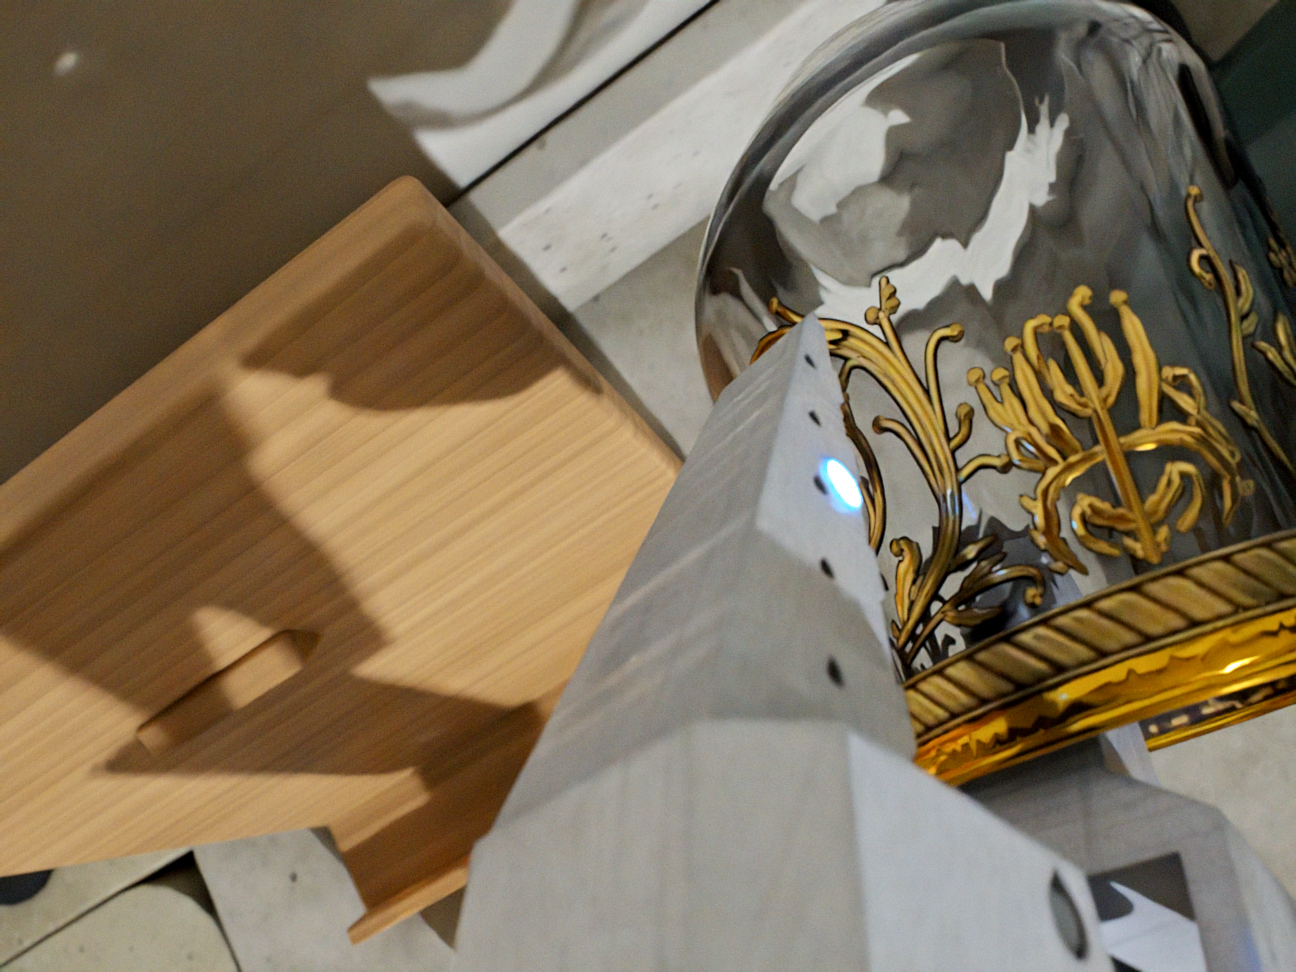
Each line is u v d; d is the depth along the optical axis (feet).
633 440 0.649
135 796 0.807
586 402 0.568
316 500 0.520
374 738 1.001
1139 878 0.251
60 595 0.484
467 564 0.702
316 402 0.443
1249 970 0.207
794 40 0.876
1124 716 0.266
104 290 0.760
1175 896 0.251
